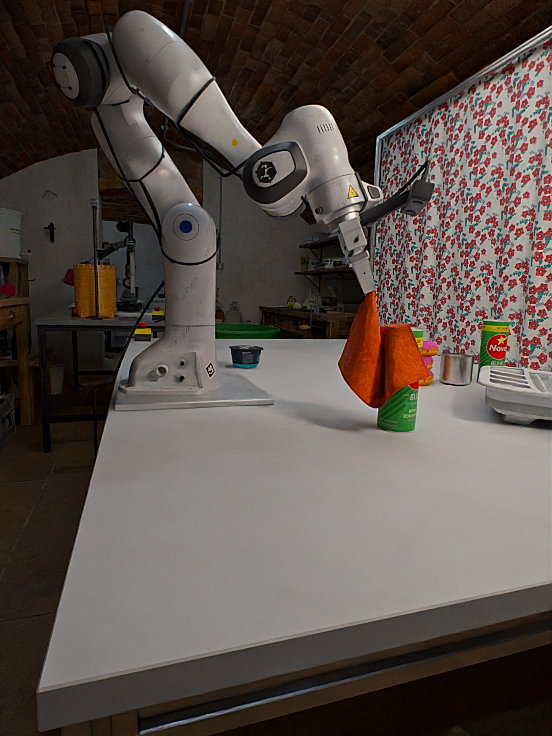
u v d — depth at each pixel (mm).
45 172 4077
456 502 504
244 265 4781
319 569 371
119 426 733
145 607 319
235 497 496
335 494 513
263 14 2152
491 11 1702
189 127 782
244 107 3157
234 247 4717
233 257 4731
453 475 581
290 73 2592
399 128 2061
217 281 4720
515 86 1465
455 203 1749
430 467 606
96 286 2590
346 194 702
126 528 423
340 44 2211
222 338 2342
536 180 1394
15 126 3176
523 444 720
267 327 2816
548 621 401
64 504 2019
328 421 809
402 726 1032
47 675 261
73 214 4203
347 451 656
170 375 933
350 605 329
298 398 979
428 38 1955
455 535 433
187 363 934
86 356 4442
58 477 2299
